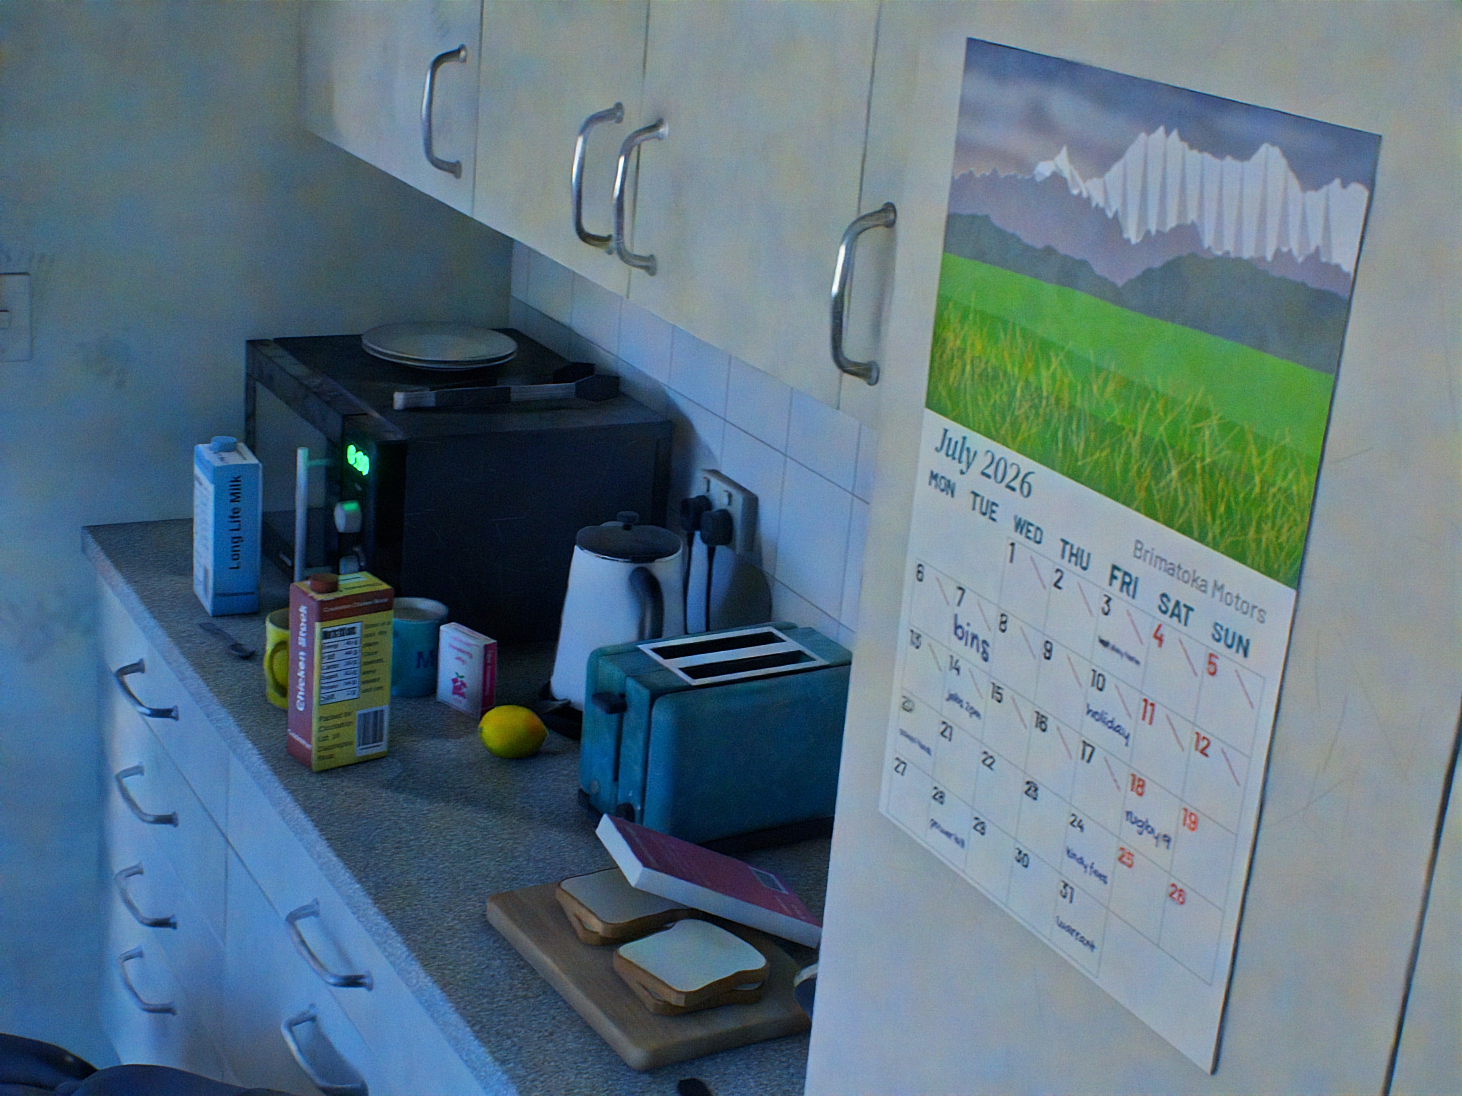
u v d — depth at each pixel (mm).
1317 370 974
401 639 2592
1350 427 962
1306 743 1002
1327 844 996
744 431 2700
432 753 2482
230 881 2652
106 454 3075
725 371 2729
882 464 1289
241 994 2650
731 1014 1969
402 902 2156
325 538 2775
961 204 1194
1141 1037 1124
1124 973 1127
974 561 1213
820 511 2560
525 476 2699
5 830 3184
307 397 2786
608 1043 1944
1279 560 1004
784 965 2058
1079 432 1123
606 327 3009
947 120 1204
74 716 3177
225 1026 2724
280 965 2500
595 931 2061
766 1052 1957
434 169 2629
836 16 1836
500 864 2247
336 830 2287
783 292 1948
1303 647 999
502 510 2699
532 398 2785
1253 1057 1052
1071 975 1171
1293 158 976
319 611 2348
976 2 1173
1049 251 1132
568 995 2002
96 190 2954
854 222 1777
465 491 2666
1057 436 1139
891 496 1284
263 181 3054
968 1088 1266
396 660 2602
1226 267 1019
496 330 3136
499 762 2475
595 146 2248
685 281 2105
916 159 1233
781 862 2304
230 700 2572
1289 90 978
